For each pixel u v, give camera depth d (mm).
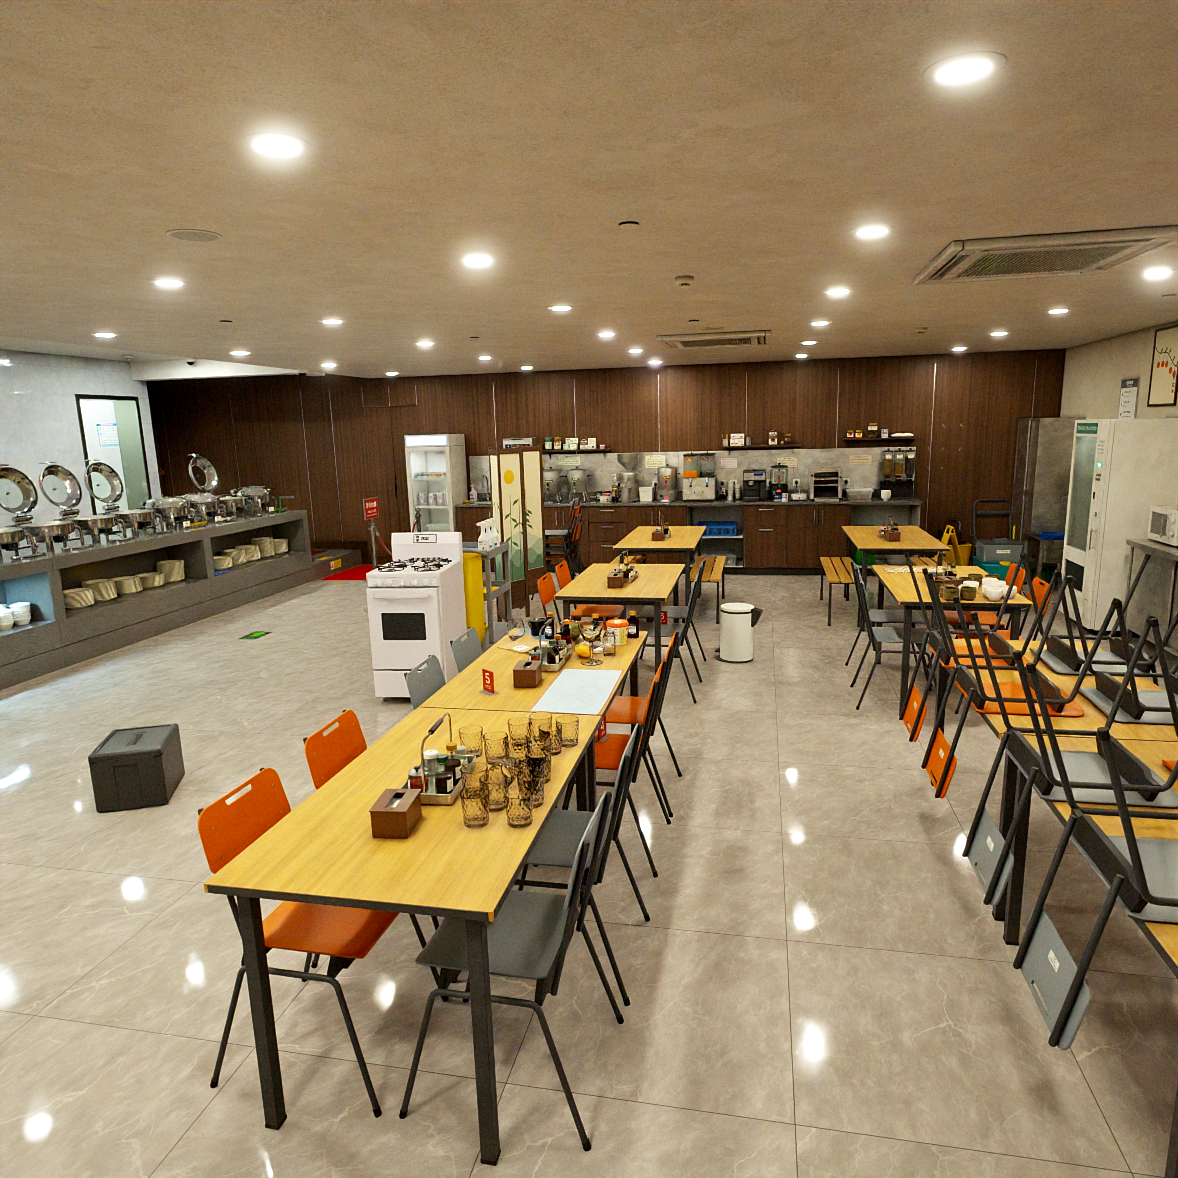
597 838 2313
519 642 4164
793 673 6017
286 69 1700
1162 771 2470
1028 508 9203
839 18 1549
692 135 2151
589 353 8301
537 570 8589
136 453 9998
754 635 7130
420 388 10949
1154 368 7167
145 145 2114
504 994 2674
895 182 2627
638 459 10239
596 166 2384
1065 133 2214
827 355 9366
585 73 1758
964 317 6190
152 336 5990
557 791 2447
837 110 2006
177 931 3065
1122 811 1662
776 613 7933
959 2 1502
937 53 1709
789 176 2532
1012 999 2586
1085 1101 2195
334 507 11563
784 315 5791
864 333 7125
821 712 5192
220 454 11757
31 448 8469
